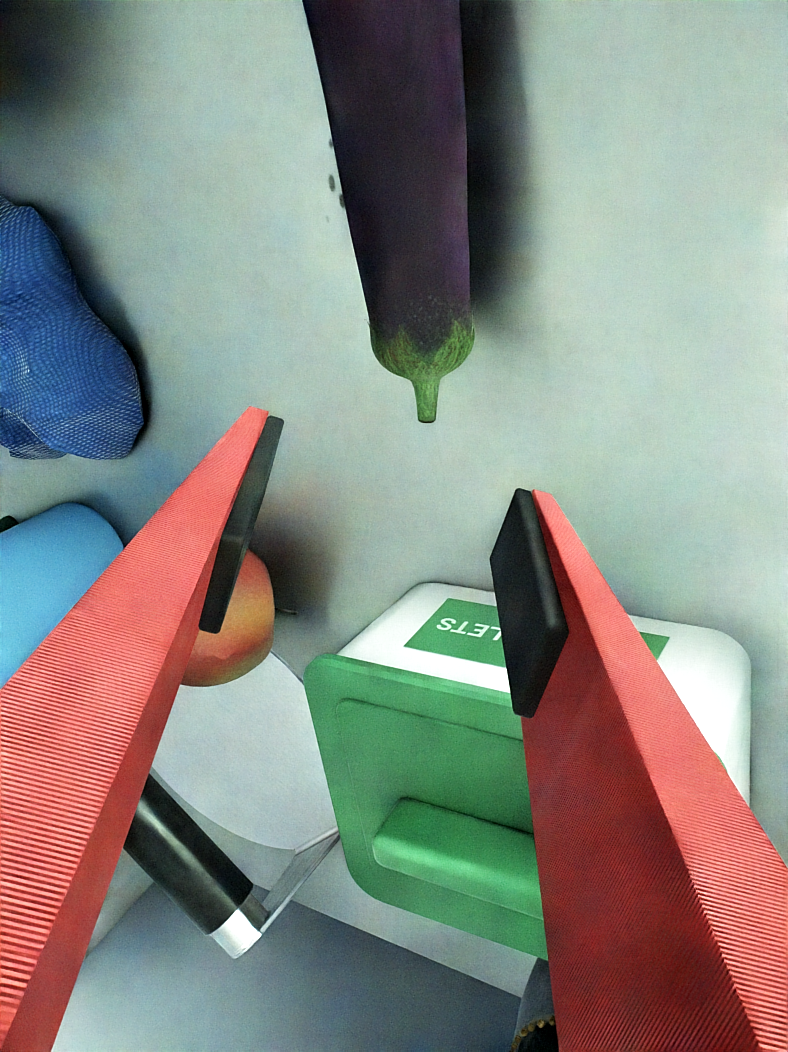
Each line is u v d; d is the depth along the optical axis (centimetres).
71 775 5.0
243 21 33.3
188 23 34.4
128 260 40.9
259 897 68.5
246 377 40.8
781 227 28.3
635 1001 6.1
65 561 46.5
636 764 7.0
